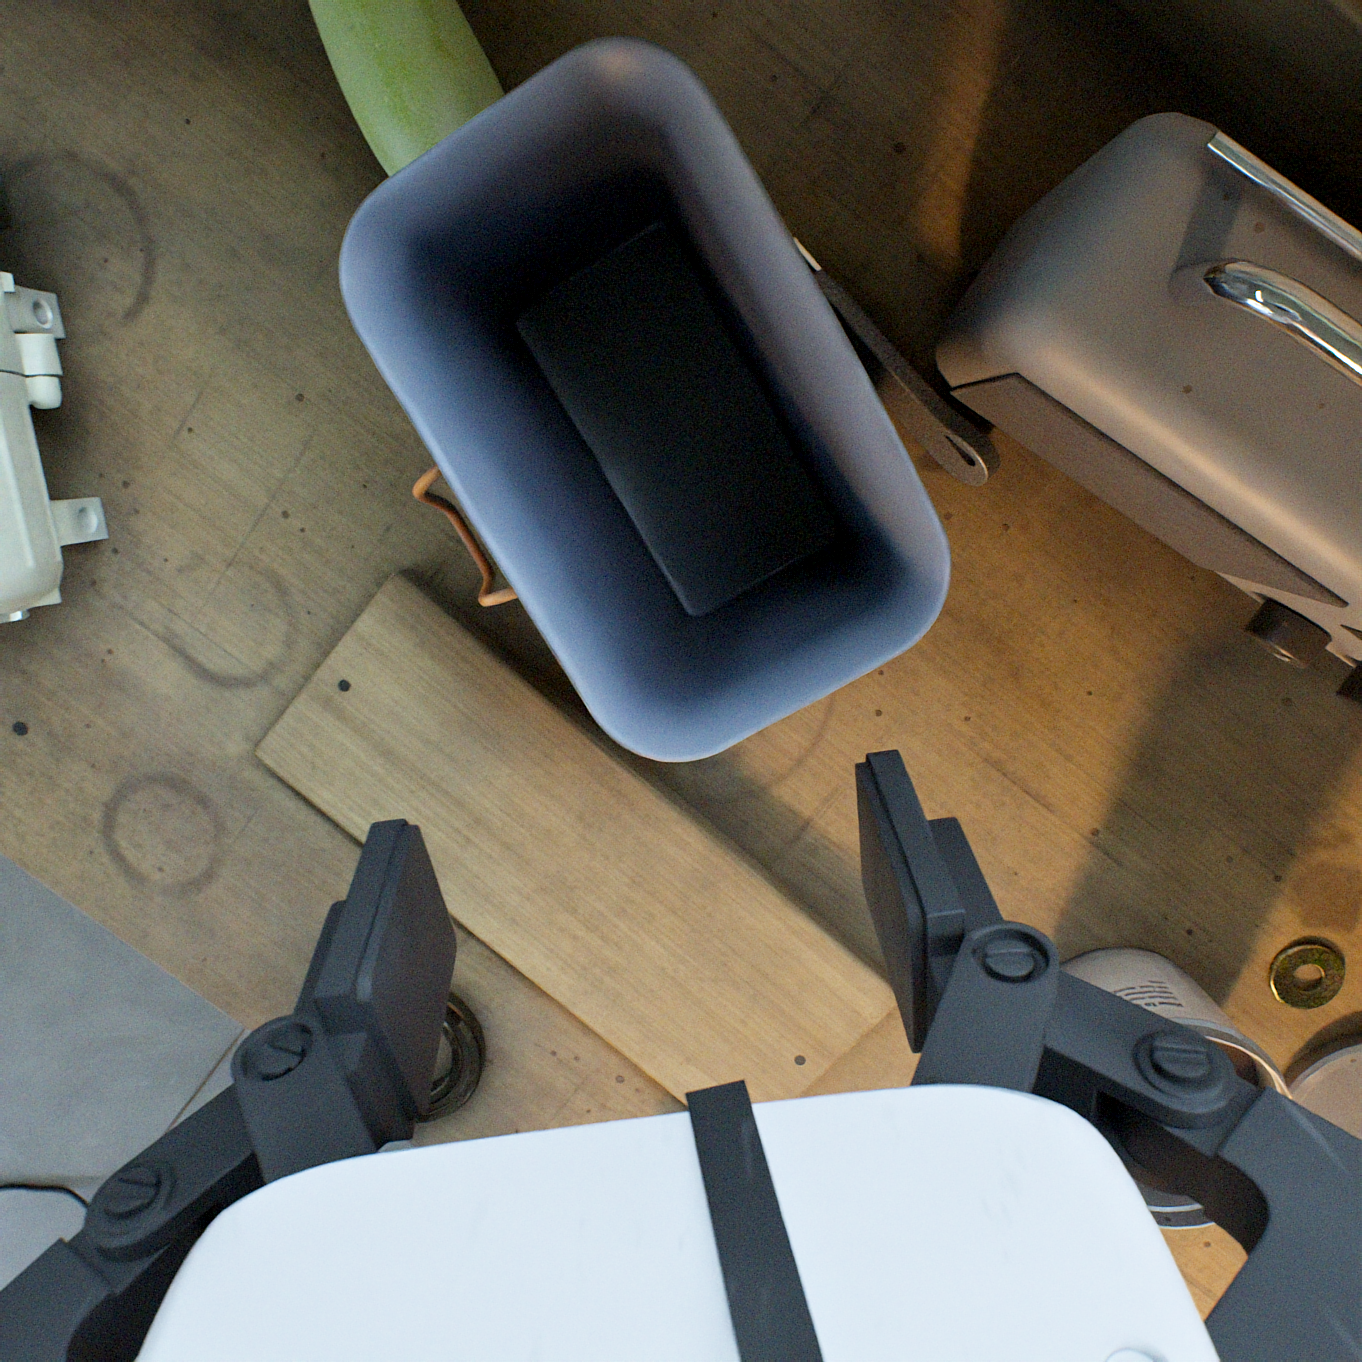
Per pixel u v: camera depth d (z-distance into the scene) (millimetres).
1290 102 389
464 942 529
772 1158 102
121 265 469
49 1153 1678
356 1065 136
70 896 542
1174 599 462
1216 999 502
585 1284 92
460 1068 530
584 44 304
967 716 481
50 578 436
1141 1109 118
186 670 509
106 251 468
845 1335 85
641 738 353
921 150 431
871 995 496
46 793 530
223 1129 130
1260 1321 97
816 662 348
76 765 525
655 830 486
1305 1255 102
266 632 501
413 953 160
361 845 522
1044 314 300
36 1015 1622
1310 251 288
